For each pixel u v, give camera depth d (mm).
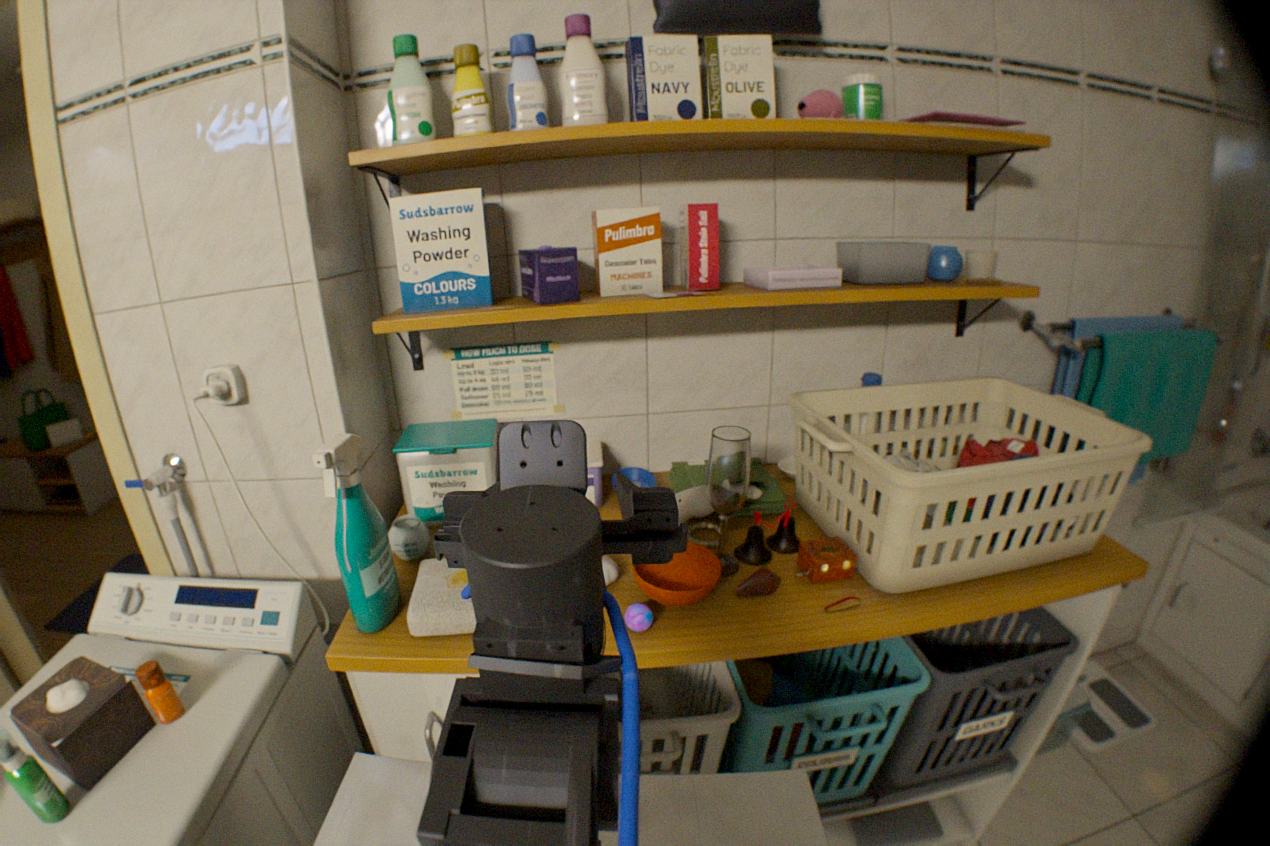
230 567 938
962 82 780
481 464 885
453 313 805
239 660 642
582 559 204
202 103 676
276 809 573
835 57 793
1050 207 834
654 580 708
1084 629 634
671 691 1096
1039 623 727
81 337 794
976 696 671
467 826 151
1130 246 836
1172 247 822
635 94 745
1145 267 845
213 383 777
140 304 780
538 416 1039
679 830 356
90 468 2908
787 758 745
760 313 951
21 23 621
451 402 1039
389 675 647
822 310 941
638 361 993
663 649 598
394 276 966
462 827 151
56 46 645
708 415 1020
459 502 358
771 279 786
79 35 640
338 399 815
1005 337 928
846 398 845
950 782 753
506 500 240
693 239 803
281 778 596
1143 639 1155
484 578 206
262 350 795
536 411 1033
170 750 493
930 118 696
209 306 776
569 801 156
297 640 700
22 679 1214
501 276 957
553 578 199
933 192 853
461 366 1012
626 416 1030
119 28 639
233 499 887
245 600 724
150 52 651
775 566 721
